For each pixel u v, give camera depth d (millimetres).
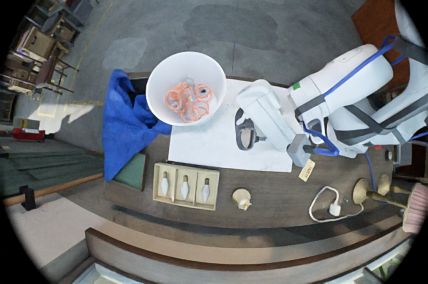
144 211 343
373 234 236
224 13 1388
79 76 1312
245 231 380
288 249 277
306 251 256
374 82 103
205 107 361
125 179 349
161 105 282
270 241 322
